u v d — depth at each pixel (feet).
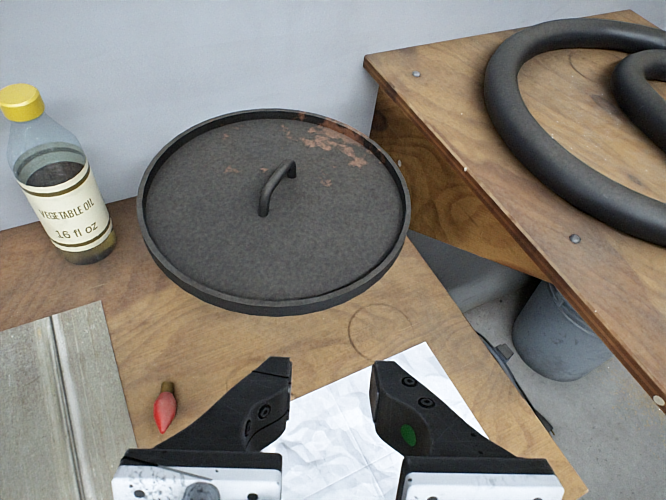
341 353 1.663
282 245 1.435
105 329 1.623
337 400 1.557
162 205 1.495
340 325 1.730
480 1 2.062
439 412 0.555
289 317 1.728
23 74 1.462
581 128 1.830
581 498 4.138
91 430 1.423
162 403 1.429
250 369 1.595
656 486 4.261
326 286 1.374
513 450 1.518
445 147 1.691
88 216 1.613
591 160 1.716
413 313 1.791
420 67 1.975
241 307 1.295
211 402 1.515
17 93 1.307
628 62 1.946
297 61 1.876
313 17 1.764
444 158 1.715
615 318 1.305
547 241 1.453
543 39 2.029
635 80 1.862
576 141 1.776
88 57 1.512
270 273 1.377
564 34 2.086
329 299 1.316
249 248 1.418
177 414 1.482
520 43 1.940
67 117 1.626
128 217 1.931
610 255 1.444
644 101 1.802
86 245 1.689
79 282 1.728
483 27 2.184
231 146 1.684
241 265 1.383
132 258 1.814
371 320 1.755
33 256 1.774
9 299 1.659
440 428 0.528
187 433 0.493
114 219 1.918
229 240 1.428
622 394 4.782
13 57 1.414
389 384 0.603
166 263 1.330
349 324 1.734
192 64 1.689
